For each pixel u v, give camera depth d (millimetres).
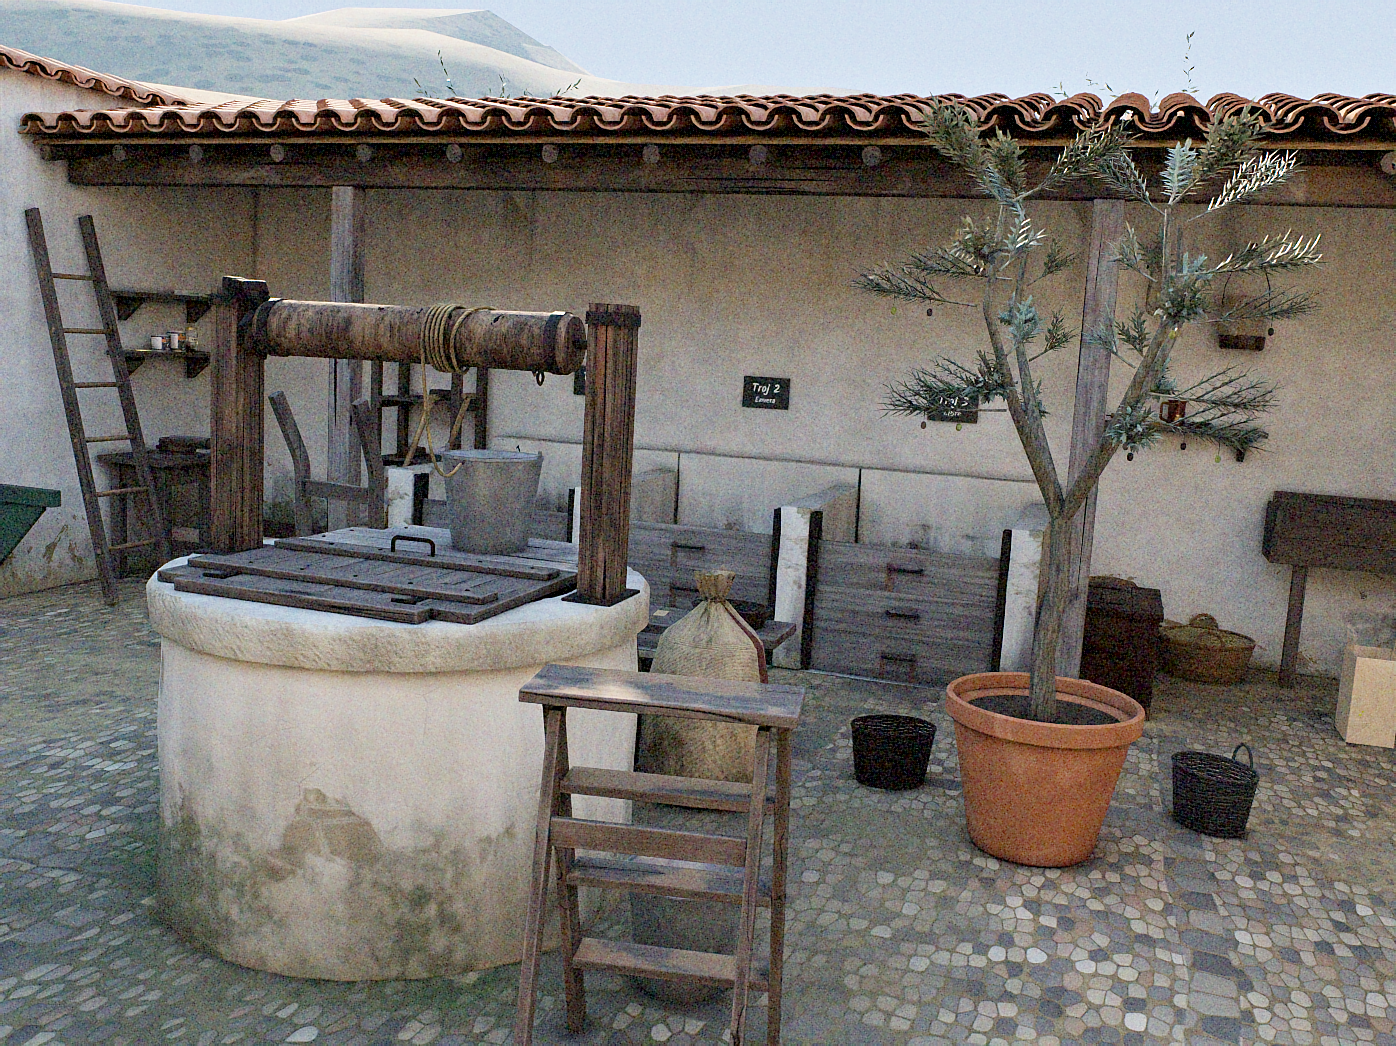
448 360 3126
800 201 6661
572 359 3048
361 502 4399
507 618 2817
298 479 4518
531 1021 2102
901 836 3805
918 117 4812
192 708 2827
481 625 2737
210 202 7366
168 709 2929
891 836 3801
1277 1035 2761
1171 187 3389
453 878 2798
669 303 6958
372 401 7239
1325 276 5902
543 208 7131
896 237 6523
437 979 2814
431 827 2768
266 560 3187
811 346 6732
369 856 2744
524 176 5547
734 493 6815
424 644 2678
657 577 5899
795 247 6697
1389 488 5920
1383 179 4484
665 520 6804
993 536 6405
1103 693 3878
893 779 4191
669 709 2091
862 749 4209
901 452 6643
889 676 5599
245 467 3380
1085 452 4926
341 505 6049
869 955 3041
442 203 7331
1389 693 4960
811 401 6767
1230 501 6153
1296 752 4859
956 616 5472
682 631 3916
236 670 2744
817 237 6653
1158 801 4230
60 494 5957
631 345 3022
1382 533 5566
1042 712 3699
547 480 7163
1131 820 4040
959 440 6540
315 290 7674
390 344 3140
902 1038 2677
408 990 2754
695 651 3860
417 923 2790
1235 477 6133
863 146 6450
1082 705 3901
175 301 7173
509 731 2817
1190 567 6249
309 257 7661
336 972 2781
